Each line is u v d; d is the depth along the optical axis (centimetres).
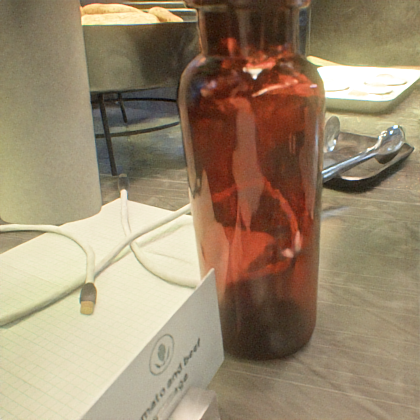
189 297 16.3
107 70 37.9
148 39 38.2
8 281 28.7
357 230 34.5
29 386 20.7
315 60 123.9
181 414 16.4
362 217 36.6
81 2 294.2
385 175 45.3
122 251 32.0
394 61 123.1
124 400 13.4
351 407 19.4
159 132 61.9
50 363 22.0
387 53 123.1
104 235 34.3
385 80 92.1
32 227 34.9
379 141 44.0
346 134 54.6
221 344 20.1
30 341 23.5
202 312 17.6
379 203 39.1
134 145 56.3
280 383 20.7
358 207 38.4
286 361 22.0
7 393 20.4
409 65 121.6
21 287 28.1
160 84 40.9
